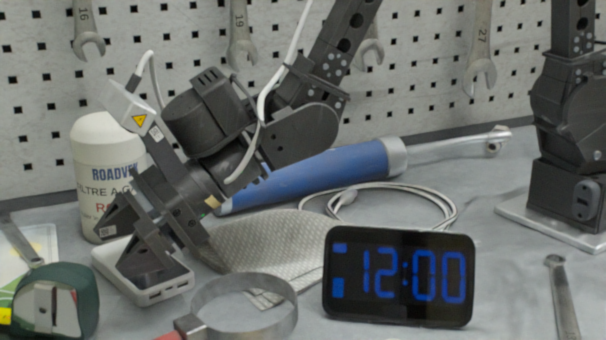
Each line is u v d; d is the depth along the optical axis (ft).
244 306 2.518
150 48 3.170
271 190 3.156
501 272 2.725
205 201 2.396
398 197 3.322
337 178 3.299
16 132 3.080
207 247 2.848
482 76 3.934
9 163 3.114
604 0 4.073
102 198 2.821
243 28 3.151
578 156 2.900
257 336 2.257
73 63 3.069
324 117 2.398
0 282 2.668
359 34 2.428
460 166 3.654
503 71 3.978
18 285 2.305
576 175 2.923
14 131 3.075
